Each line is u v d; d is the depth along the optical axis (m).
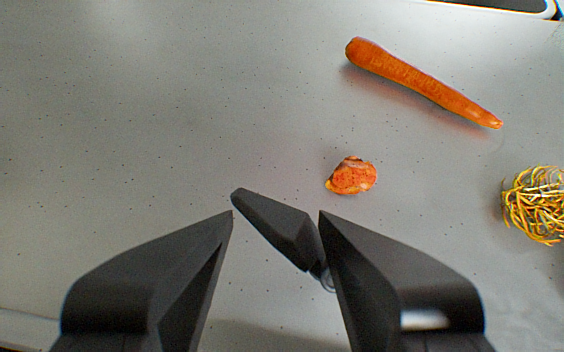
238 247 0.236
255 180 0.266
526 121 0.306
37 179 0.261
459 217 0.253
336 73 0.334
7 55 0.335
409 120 0.303
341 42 0.360
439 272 0.076
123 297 0.067
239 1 0.395
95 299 0.067
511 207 0.244
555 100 0.322
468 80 0.333
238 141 0.286
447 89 0.297
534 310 0.219
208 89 0.317
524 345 0.208
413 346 0.065
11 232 0.238
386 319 0.102
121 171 0.267
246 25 0.371
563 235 0.247
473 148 0.288
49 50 0.341
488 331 0.211
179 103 0.307
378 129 0.297
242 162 0.274
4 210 0.246
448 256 0.237
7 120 0.291
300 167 0.273
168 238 0.100
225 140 0.286
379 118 0.304
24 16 0.369
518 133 0.298
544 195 0.250
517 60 0.351
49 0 0.386
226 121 0.297
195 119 0.297
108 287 0.069
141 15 0.376
